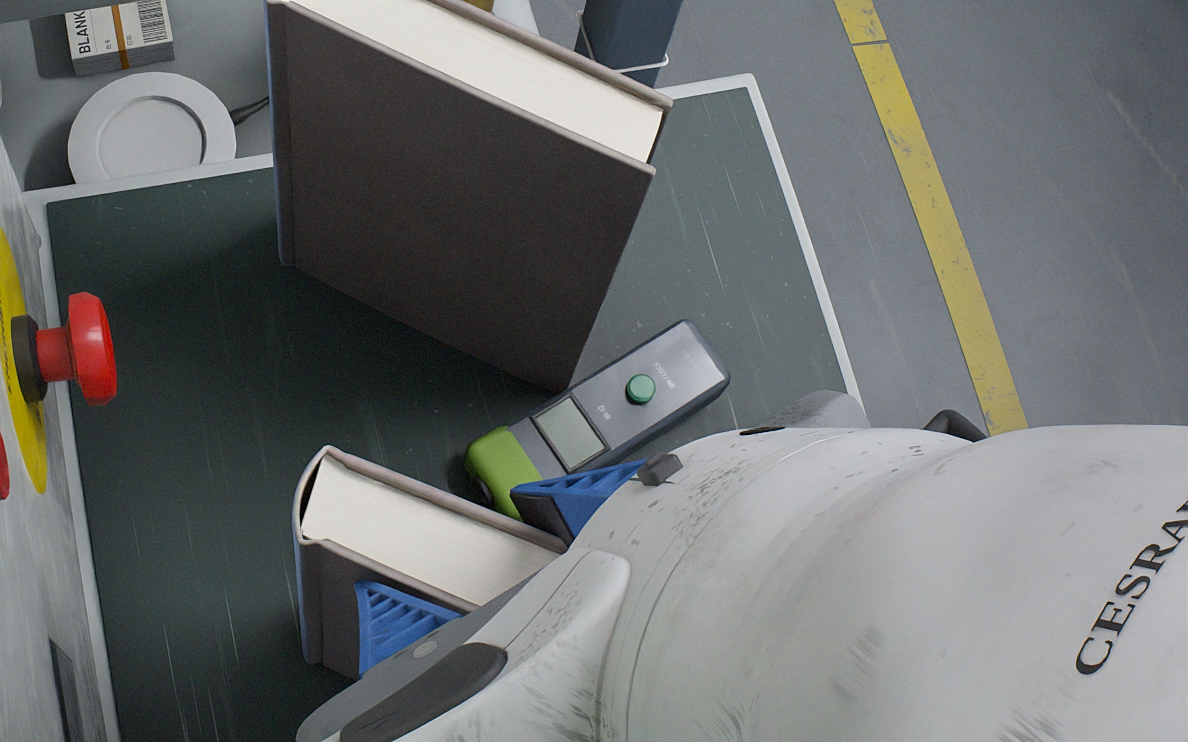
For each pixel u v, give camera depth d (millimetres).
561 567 258
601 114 518
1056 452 173
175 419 683
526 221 570
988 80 1814
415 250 638
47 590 515
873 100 1799
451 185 577
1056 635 139
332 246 679
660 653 217
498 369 694
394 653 363
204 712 614
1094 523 148
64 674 507
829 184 1743
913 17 1861
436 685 253
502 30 532
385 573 436
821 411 343
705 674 207
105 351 547
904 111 1791
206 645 629
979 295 1665
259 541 654
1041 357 1623
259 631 633
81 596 610
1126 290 1662
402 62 526
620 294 713
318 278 716
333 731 309
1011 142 1768
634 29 856
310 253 698
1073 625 138
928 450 222
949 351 1632
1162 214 1713
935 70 1821
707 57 1832
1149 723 121
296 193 654
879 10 1867
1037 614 143
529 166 537
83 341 543
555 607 247
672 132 756
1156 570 134
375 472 452
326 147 605
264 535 655
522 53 530
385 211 623
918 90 1807
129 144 1106
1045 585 146
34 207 740
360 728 249
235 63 1175
